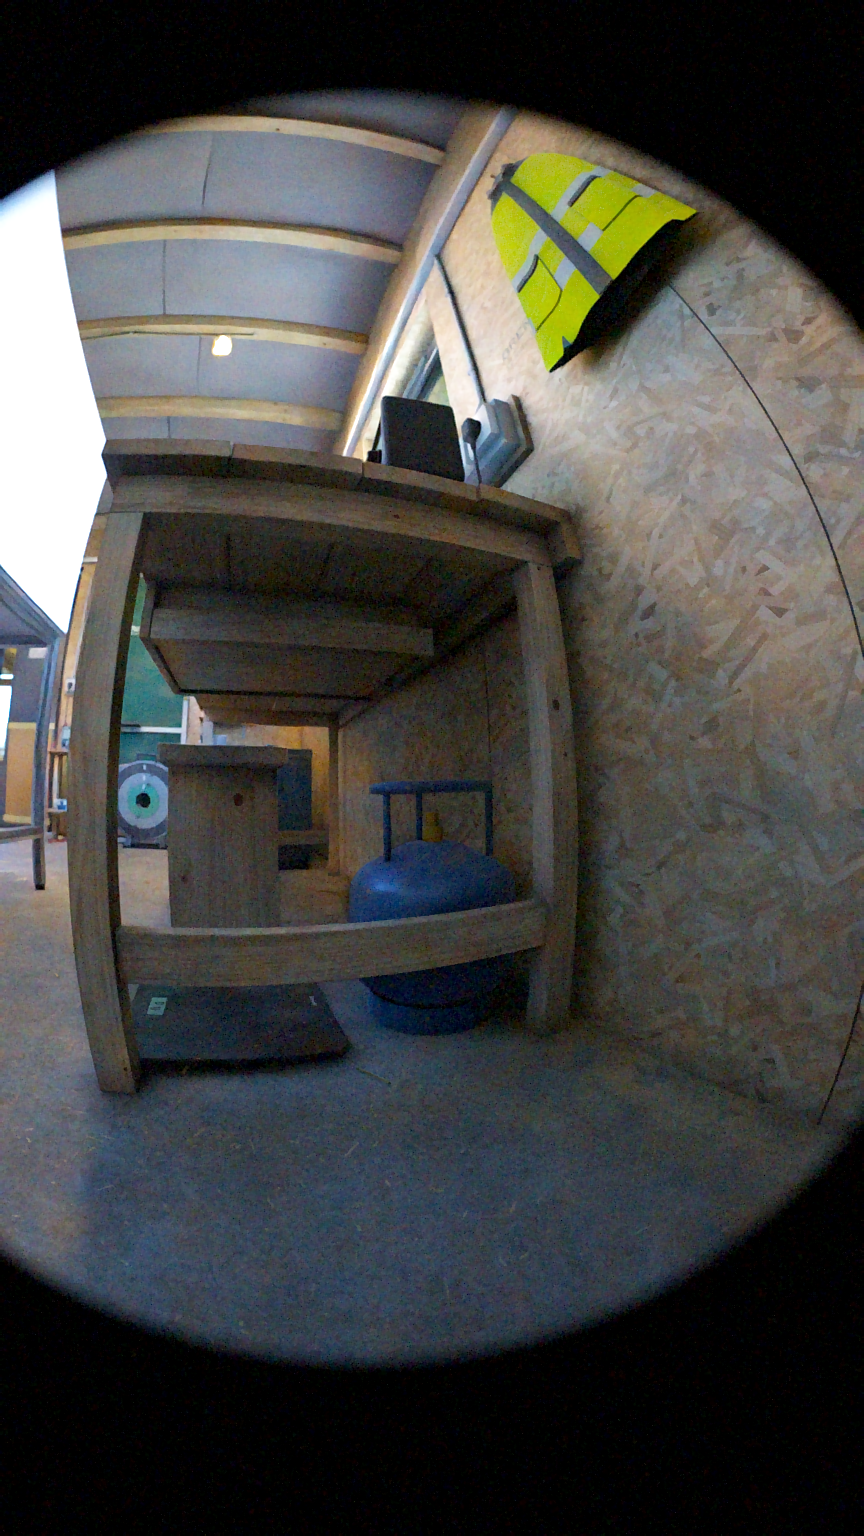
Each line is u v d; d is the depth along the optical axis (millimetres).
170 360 1831
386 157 782
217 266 1305
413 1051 476
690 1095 269
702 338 276
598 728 539
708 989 320
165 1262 127
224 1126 309
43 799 1231
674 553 401
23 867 1470
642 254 268
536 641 559
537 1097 344
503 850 748
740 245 154
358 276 1460
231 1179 234
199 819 844
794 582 260
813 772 250
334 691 1148
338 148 728
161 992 570
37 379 730
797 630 264
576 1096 331
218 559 667
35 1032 396
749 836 312
